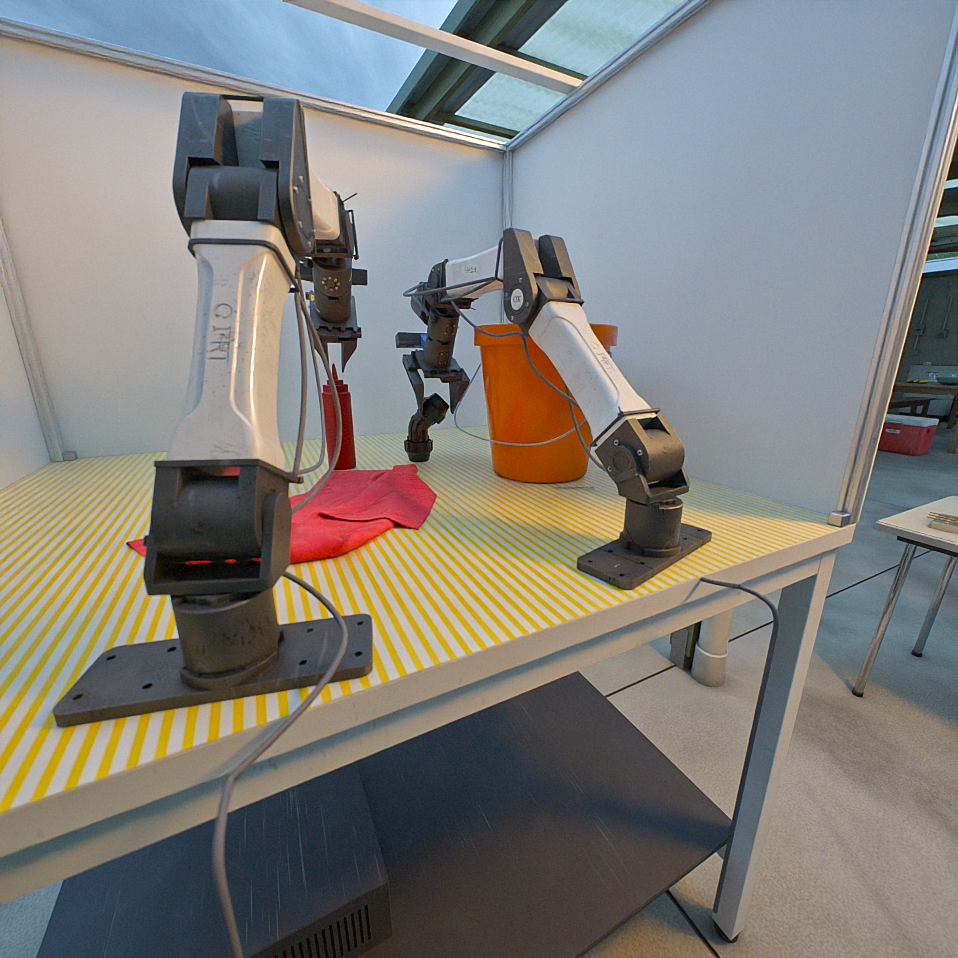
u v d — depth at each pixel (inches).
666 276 33.18
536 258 22.68
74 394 37.26
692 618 19.79
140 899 24.57
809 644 26.40
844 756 49.19
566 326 21.62
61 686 12.34
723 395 30.33
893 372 22.02
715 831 32.74
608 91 35.85
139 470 34.65
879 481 154.63
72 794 9.51
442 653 13.74
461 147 46.73
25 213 33.41
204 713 11.44
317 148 40.89
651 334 35.08
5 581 17.94
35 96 32.20
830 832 41.39
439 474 33.79
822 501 25.71
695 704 56.39
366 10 29.84
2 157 32.19
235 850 26.99
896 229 21.36
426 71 105.79
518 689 15.70
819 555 24.10
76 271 35.47
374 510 24.86
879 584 85.78
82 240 35.19
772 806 30.21
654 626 18.59
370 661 12.83
